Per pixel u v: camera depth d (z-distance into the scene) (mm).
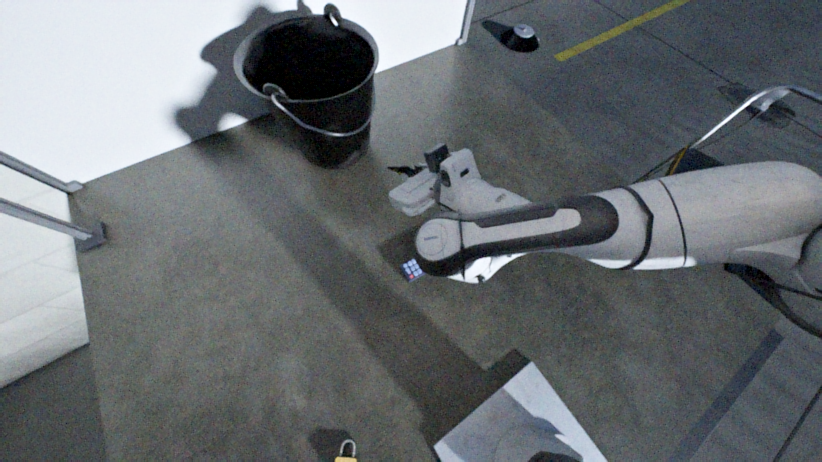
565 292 623
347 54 654
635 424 517
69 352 1227
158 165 727
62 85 538
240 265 618
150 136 697
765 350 589
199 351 539
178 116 696
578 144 825
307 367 535
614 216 275
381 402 515
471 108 873
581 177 770
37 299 921
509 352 563
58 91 541
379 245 654
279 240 649
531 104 894
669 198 270
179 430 484
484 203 411
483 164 776
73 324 1106
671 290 636
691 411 530
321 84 728
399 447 487
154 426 485
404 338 566
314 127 529
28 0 441
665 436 511
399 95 885
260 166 740
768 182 236
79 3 471
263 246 640
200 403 502
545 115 874
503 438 486
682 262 279
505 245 312
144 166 724
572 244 287
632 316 606
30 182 658
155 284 592
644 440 507
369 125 691
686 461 498
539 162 788
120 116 629
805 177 227
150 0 514
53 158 621
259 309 579
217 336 552
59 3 460
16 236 733
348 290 604
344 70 693
